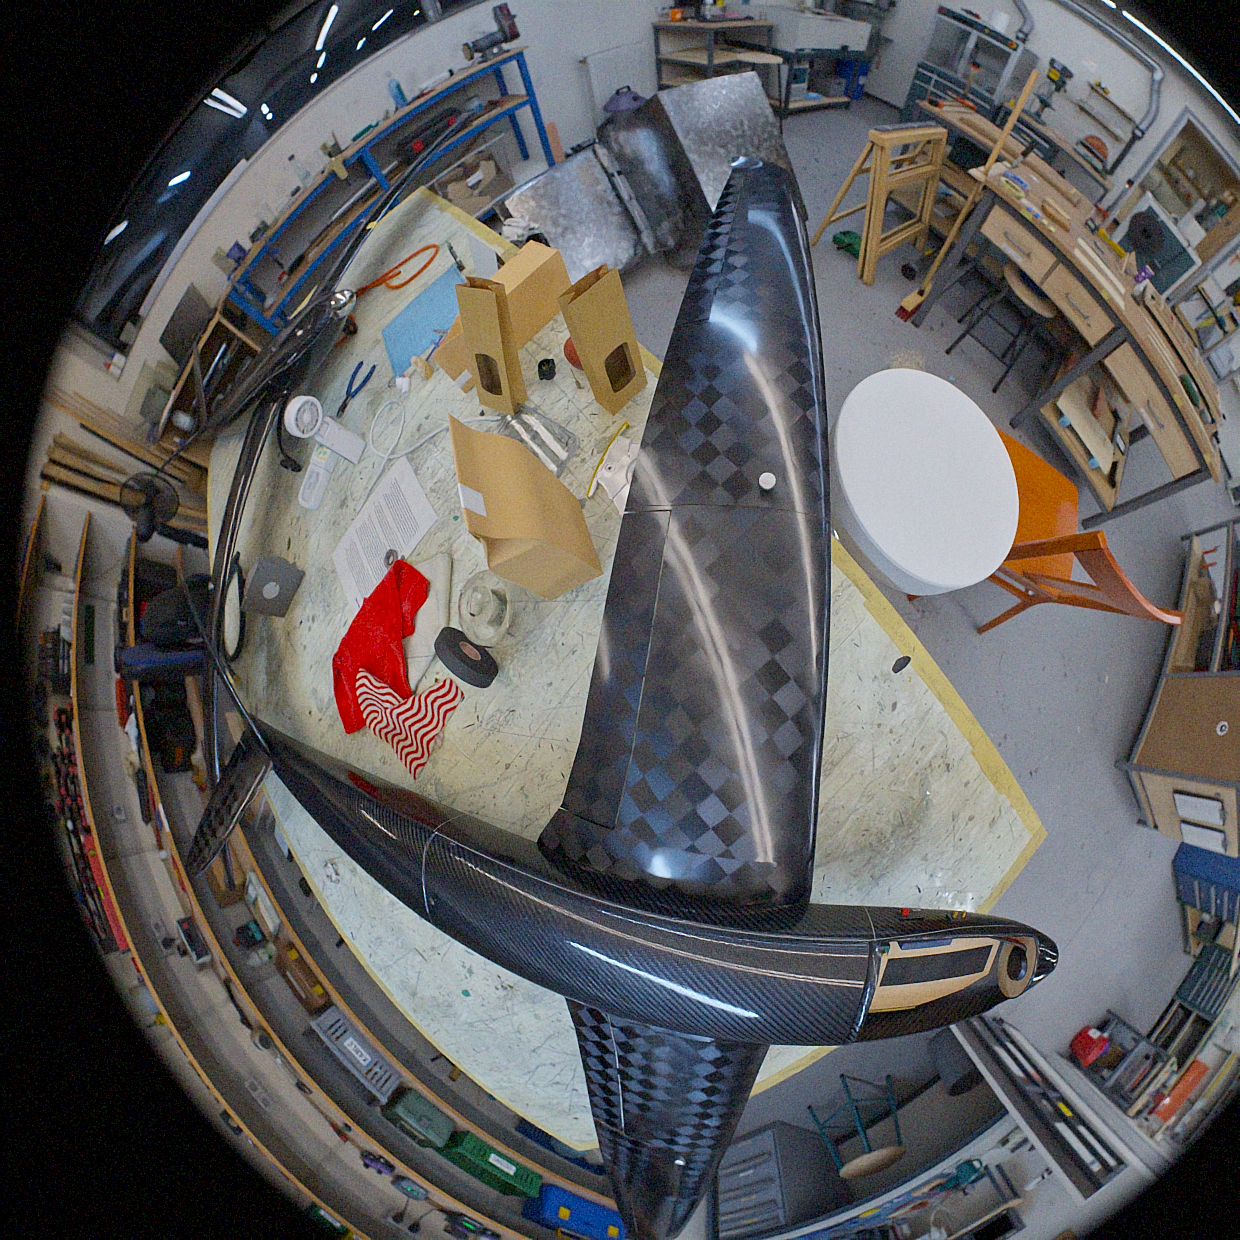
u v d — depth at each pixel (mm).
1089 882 1151
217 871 447
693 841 325
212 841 208
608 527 502
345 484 517
